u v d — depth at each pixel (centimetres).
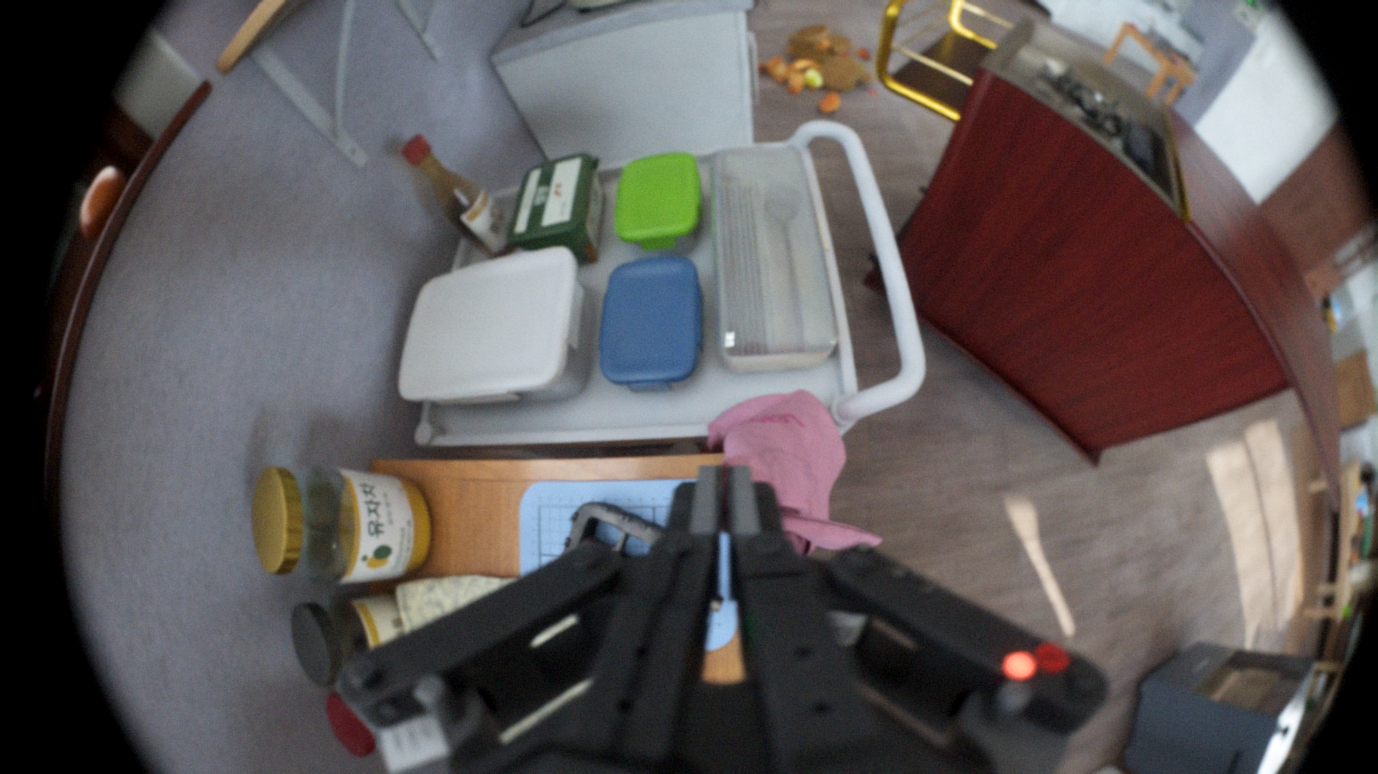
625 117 67.8
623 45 51.4
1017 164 46.9
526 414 42.1
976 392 106.5
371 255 33.7
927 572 95.1
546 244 40.9
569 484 30.0
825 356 36.2
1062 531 91.6
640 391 37.6
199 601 9.6
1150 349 48.1
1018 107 38.5
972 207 61.4
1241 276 22.5
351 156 27.0
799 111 145.2
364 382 33.8
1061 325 65.0
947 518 98.3
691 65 57.1
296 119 18.0
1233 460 80.4
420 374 35.4
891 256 35.1
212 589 11.4
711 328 42.4
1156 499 86.9
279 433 22.1
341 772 15.9
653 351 36.2
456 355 35.3
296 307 23.9
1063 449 98.1
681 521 9.5
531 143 69.2
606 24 46.6
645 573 6.9
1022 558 91.8
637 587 6.5
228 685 9.0
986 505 97.6
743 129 73.0
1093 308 55.0
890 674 6.3
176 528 9.2
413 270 41.4
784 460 19.9
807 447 26.1
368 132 28.8
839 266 121.9
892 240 35.7
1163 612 74.1
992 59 37.8
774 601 6.2
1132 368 54.9
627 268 38.7
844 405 34.6
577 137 71.2
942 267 80.8
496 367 34.3
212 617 10.4
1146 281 40.8
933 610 5.7
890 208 126.6
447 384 34.2
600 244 47.2
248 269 17.5
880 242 36.1
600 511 26.7
